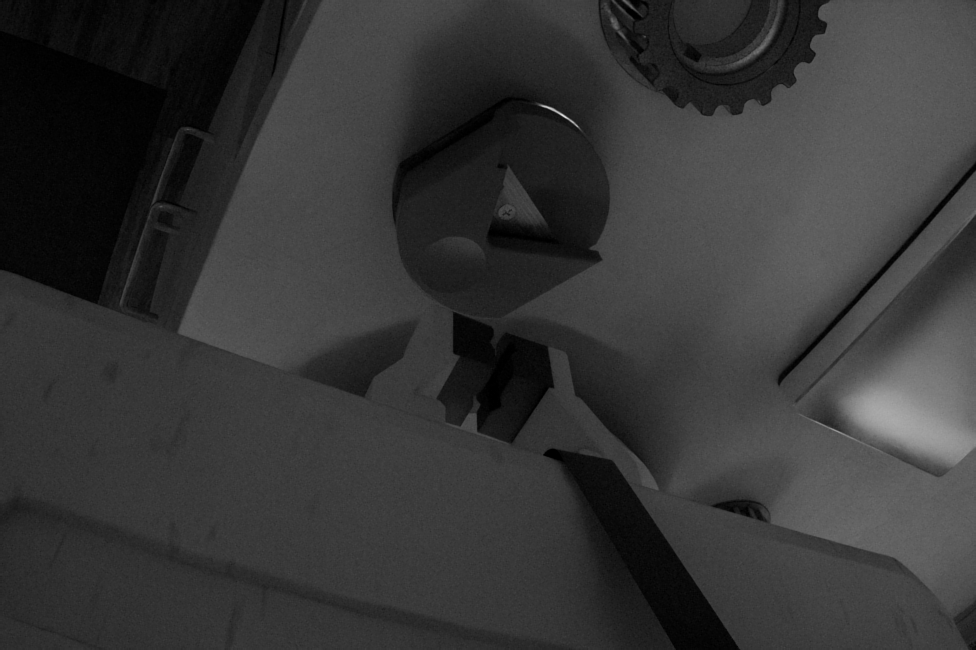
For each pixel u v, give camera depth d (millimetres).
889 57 221
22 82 999
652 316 273
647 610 111
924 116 238
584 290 260
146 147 1121
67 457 87
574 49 205
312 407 113
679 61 191
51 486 83
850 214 260
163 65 1048
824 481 366
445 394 162
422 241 212
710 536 131
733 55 201
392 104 206
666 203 243
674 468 333
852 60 220
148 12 993
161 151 1132
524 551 110
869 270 279
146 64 1041
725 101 201
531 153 210
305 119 204
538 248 223
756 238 259
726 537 133
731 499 358
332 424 112
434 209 206
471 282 224
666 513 131
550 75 209
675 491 344
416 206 204
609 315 269
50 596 75
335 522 99
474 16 195
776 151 238
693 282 267
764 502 366
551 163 213
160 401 100
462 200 206
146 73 1049
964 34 219
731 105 202
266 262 231
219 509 92
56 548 80
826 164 244
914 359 293
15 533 78
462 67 203
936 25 216
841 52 218
